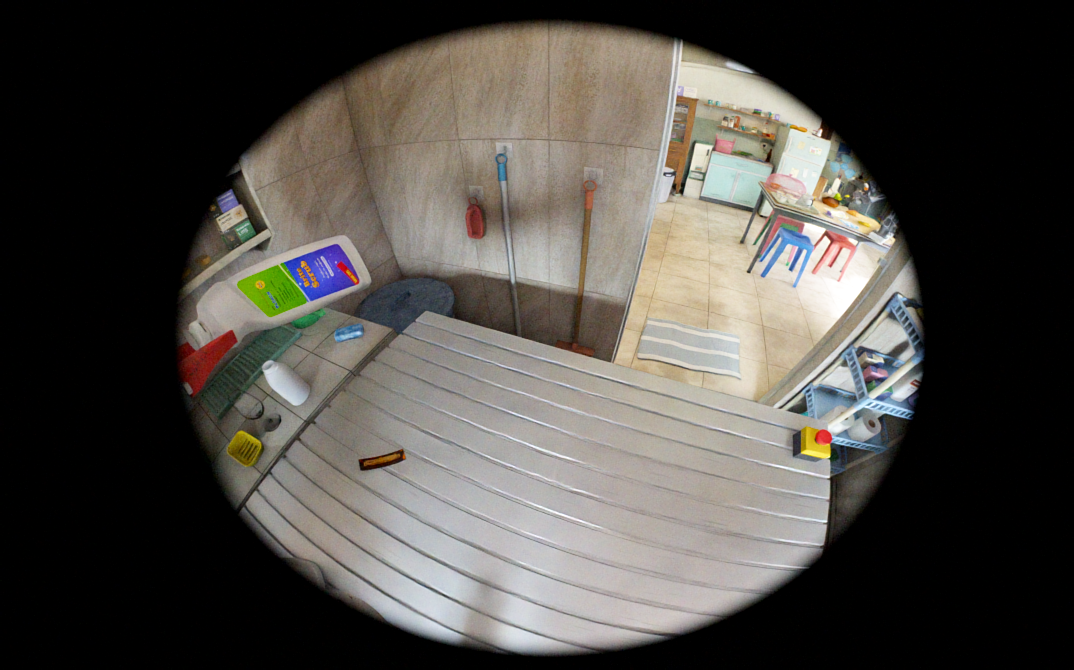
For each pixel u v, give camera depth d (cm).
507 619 35.4
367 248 124.1
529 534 48.3
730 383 157.9
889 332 75.7
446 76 66.5
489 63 60.9
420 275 146.4
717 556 42.2
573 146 76.2
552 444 60.7
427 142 87.7
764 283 230.0
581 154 77.4
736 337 182.4
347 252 36.4
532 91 65.8
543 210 96.6
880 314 72.2
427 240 125.6
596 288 115.0
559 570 42.5
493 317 152.0
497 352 79.0
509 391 71.7
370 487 52.4
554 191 89.8
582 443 60.8
